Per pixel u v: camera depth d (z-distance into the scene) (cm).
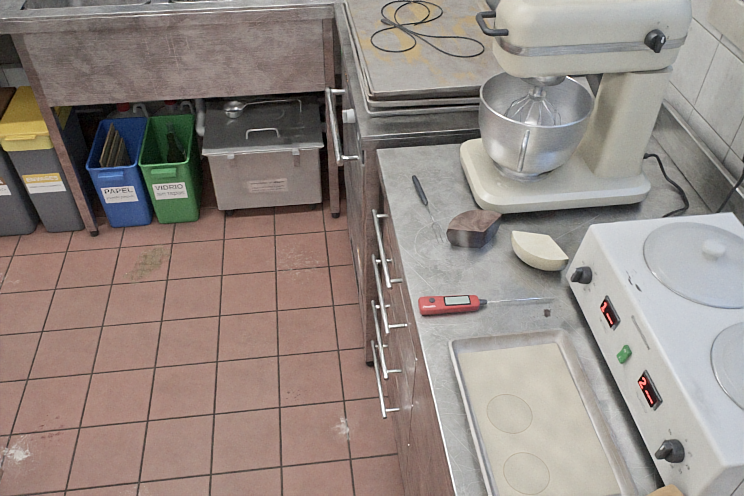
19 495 182.5
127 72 213.9
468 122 156.3
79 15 199.0
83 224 261.7
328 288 240.1
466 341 106.3
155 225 265.0
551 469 91.4
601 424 95.5
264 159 249.6
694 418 83.0
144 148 253.7
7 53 274.8
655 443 90.6
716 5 129.1
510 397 99.9
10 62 277.6
